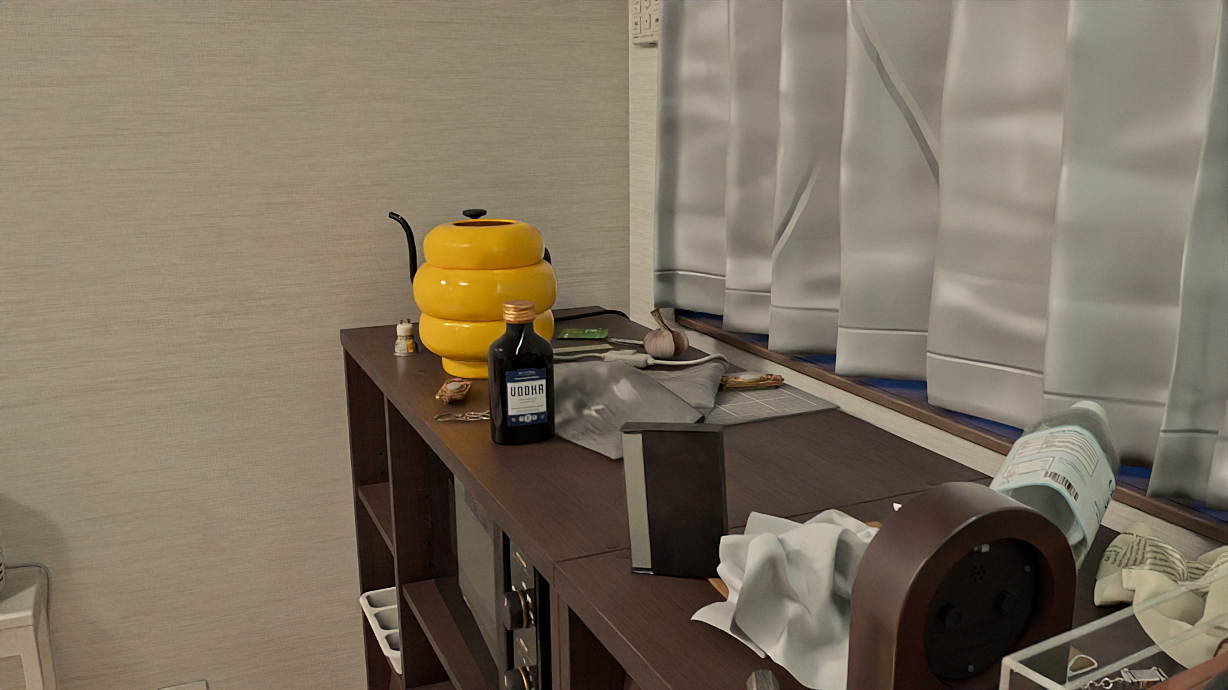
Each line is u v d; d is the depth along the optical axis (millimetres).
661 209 1523
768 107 1336
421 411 1159
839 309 1177
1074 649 637
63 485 1468
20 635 1330
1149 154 835
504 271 1247
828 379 1247
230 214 1489
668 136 1503
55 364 1433
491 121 1616
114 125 1404
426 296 1259
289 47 1476
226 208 1485
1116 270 857
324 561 1648
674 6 1465
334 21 1493
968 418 1066
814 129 1226
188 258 1477
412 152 1577
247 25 1447
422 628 1279
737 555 719
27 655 1338
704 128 1478
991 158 984
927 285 1121
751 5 1313
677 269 1549
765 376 1245
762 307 1388
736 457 1002
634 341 1466
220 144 1464
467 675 1149
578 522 851
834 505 881
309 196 1528
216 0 1425
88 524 1492
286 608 1638
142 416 1494
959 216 1016
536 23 1614
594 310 1707
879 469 966
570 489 923
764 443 1042
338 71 1510
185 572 1563
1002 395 1010
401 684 1424
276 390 1565
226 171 1475
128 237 1440
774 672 624
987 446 1013
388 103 1548
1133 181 843
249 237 1506
